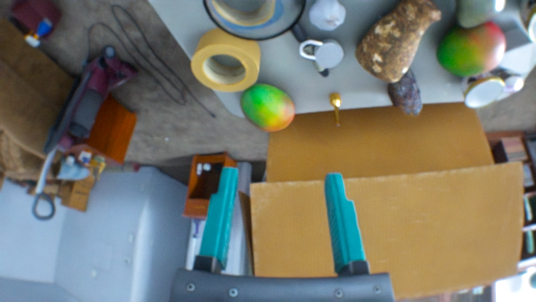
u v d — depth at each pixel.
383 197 0.407
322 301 0.093
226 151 2.556
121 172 3.158
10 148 1.059
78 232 3.094
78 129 1.048
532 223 1.502
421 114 0.543
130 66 1.334
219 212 0.139
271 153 0.608
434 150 0.493
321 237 0.428
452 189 0.372
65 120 0.927
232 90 0.421
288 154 0.594
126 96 1.686
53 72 1.153
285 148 0.604
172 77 1.504
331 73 0.432
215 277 0.098
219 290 0.094
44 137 1.038
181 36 0.358
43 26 0.856
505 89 0.345
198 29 0.346
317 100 0.512
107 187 3.336
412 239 0.381
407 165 0.498
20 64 0.891
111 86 1.442
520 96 1.312
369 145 0.546
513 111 1.504
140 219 2.858
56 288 2.570
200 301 0.089
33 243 2.568
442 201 0.375
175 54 1.303
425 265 0.366
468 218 0.354
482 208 0.348
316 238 0.431
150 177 3.138
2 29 0.715
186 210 2.329
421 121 0.534
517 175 0.329
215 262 0.113
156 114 1.933
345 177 0.528
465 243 0.349
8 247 2.074
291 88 0.480
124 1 0.928
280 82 0.464
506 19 0.244
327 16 0.276
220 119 1.981
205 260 0.112
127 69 1.315
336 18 0.272
